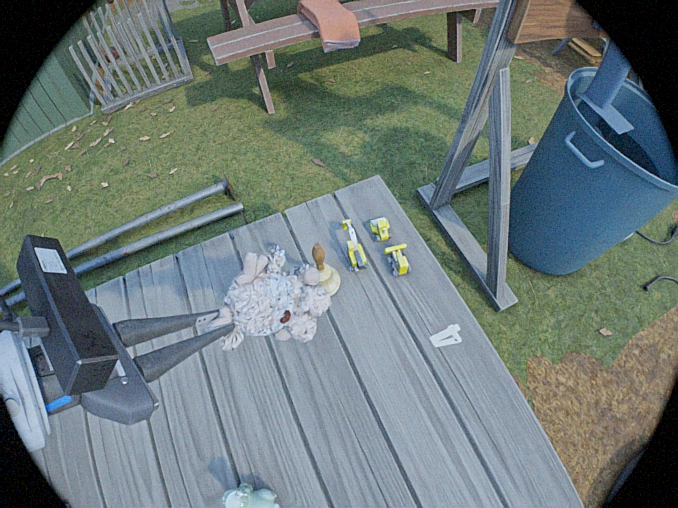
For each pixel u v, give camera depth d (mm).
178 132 1749
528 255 1248
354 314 675
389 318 669
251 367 631
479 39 2157
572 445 989
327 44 1388
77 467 538
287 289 376
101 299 705
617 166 747
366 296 692
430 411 585
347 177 1551
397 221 779
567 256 1123
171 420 585
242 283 343
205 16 2453
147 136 1749
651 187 720
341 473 542
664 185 680
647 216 833
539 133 1681
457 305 678
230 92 1900
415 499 638
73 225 1478
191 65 2078
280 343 651
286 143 1670
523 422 567
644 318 1181
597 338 1157
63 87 1671
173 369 630
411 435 567
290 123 1742
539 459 535
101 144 1745
